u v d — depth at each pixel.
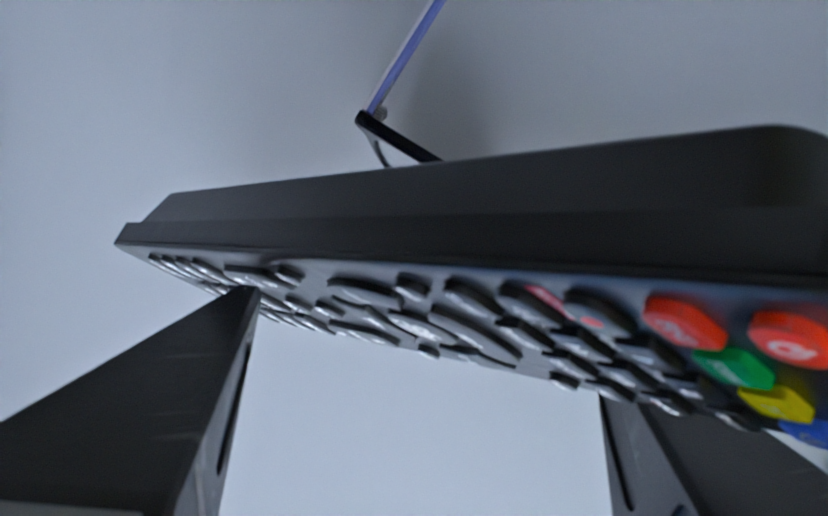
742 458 0.095
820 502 0.088
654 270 0.055
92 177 0.232
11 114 0.235
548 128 0.241
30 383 0.217
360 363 0.222
